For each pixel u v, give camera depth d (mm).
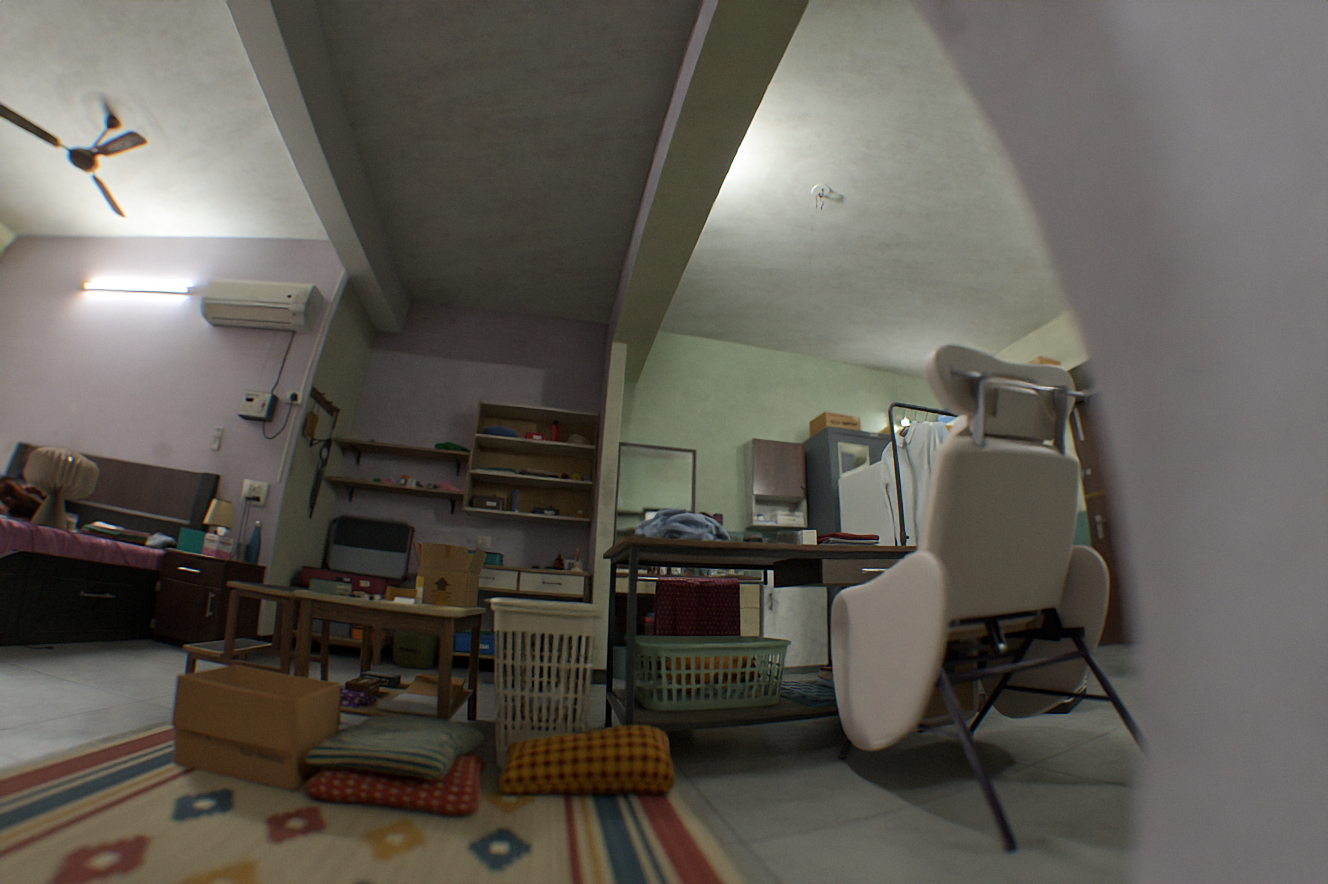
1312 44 152
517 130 2361
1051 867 571
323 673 1379
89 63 1276
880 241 3207
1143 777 253
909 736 1562
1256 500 220
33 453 1230
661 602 2109
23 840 292
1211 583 244
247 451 2465
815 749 1508
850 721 1292
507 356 4001
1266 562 208
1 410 1832
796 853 782
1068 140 377
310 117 1758
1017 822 767
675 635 2088
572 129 2385
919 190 2713
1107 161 337
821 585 1972
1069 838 648
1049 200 409
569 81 2089
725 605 2178
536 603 1346
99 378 2192
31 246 2158
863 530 3326
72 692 791
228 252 2763
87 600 1284
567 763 1071
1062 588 1182
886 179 2662
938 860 684
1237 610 221
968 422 1167
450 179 2657
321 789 754
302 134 1838
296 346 2754
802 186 2781
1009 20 427
